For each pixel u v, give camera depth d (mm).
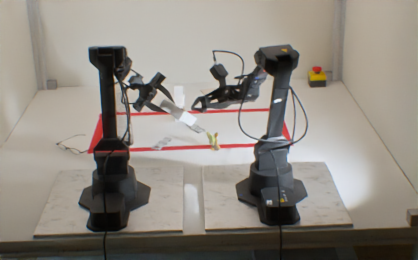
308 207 1902
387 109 2268
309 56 2965
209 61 2962
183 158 2254
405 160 2089
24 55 2741
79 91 2925
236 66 2974
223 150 2306
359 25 2615
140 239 1803
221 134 2437
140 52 2939
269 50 1790
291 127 2481
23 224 1875
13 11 2597
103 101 1888
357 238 1840
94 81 2984
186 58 2954
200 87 2932
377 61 2373
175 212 1896
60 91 2931
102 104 1890
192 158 2252
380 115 2357
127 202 1939
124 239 1801
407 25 2024
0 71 2397
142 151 2316
